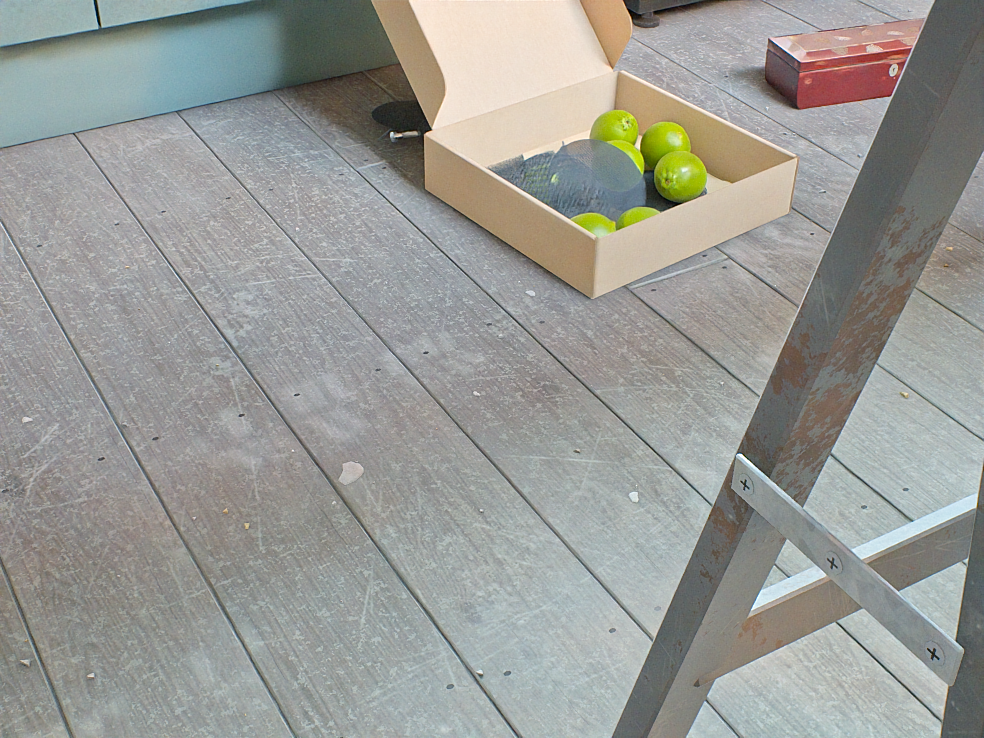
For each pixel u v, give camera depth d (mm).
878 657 1036
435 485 1194
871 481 1205
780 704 997
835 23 2109
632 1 2054
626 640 1047
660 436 1254
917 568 776
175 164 1690
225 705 989
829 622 751
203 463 1215
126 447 1232
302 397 1297
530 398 1301
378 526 1150
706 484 1199
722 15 2132
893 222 497
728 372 1346
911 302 1451
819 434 587
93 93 1741
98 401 1288
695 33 2067
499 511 1167
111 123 1775
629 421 1272
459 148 1642
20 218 1575
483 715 985
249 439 1244
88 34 1697
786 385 563
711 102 1861
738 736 976
